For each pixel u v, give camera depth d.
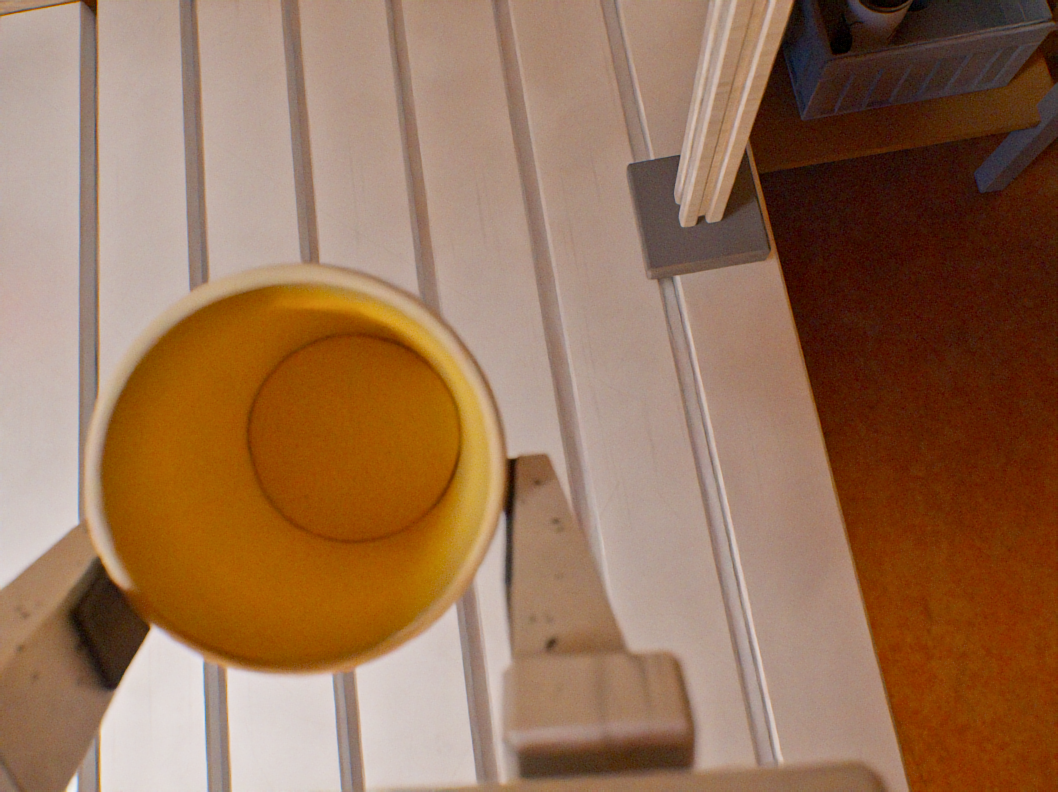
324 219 0.401
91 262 0.414
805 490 0.349
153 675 0.350
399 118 0.413
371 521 0.170
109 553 0.111
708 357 0.368
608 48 0.414
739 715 0.328
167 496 0.128
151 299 0.397
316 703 0.342
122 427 0.115
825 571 0.340
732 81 0.265
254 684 0.346
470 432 0.146
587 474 0.370
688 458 0.357
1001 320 1.248
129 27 0.441
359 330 0.163
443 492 0.171
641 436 0.361
